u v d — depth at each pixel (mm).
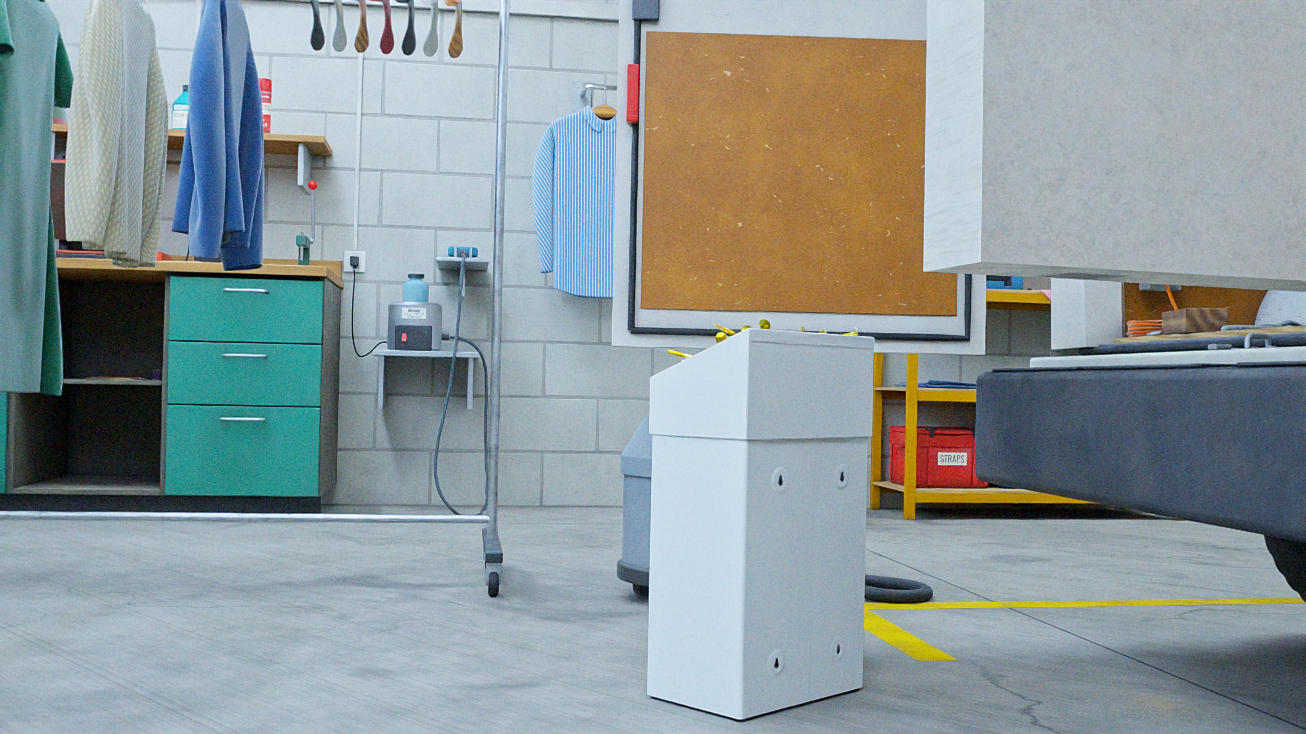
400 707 1922
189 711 1863
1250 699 2066
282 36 4976
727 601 1899
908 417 4891
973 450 5004
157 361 4875
